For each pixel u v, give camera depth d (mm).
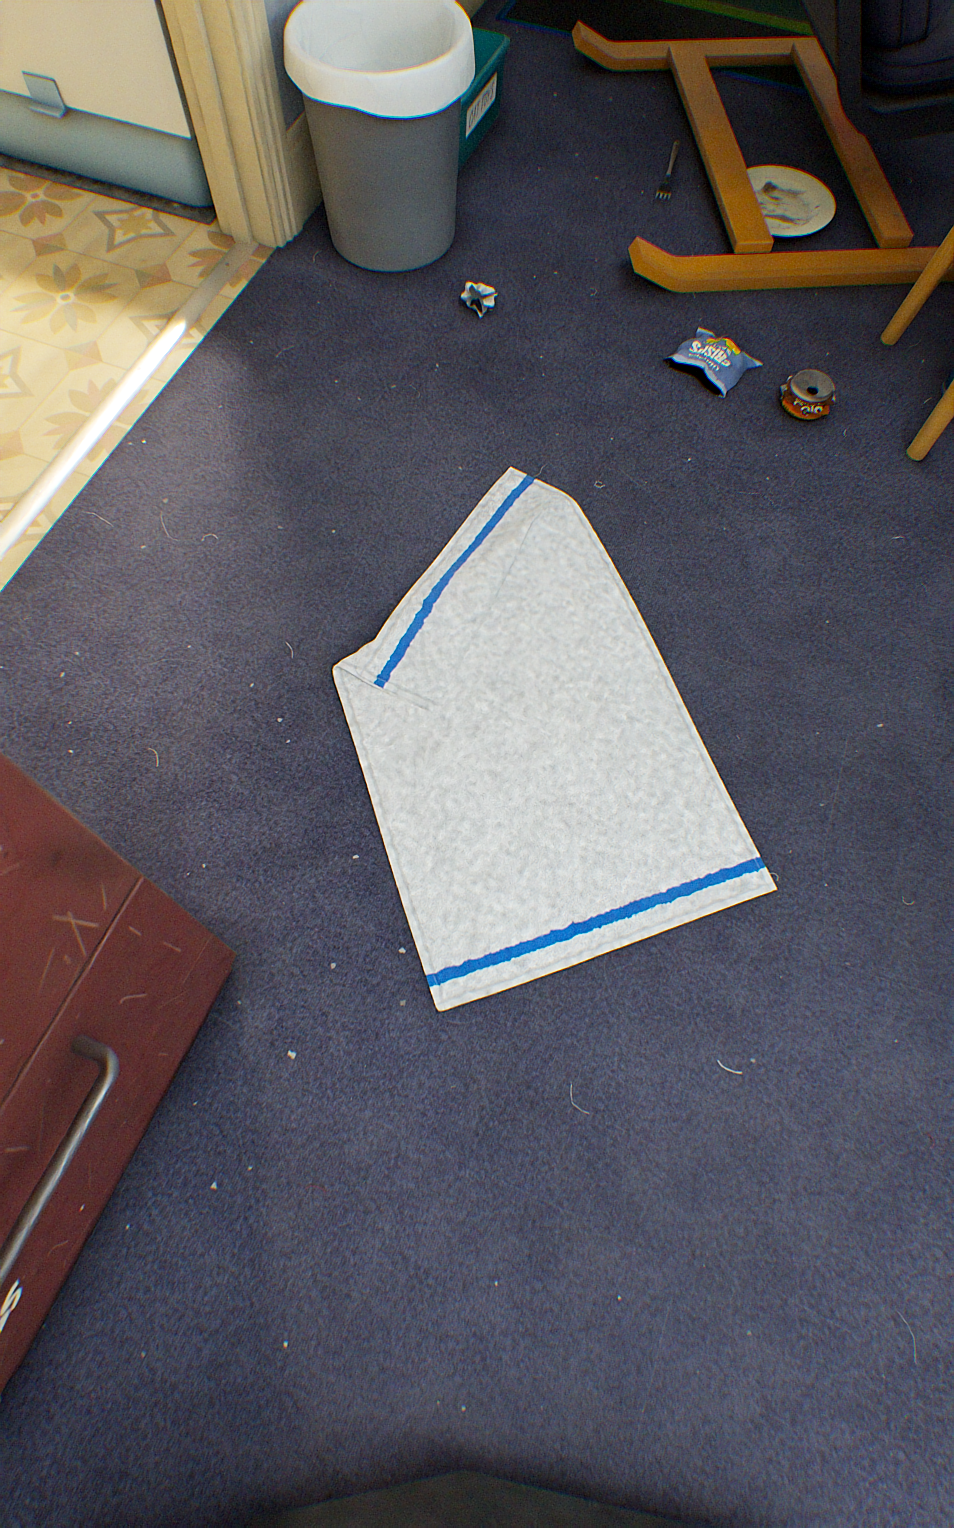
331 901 921
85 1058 603
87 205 1416
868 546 1126
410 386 1242
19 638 1058
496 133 1506
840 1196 804
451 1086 844
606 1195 804
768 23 1664
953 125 1181
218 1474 713
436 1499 637
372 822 959
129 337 1283
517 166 1466
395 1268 778
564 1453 720
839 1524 700
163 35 1154
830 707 1024
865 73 1149
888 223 1342
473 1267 778
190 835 952
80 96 1288
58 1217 660
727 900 920
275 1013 872
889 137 1191
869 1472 715
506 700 1020
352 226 1284
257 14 1105
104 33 1184
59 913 501
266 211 1315
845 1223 794
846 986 886
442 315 1306
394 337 1285
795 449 1196
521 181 1448
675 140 1502
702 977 889
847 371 1262
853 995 882
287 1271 776
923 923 914
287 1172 811
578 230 1394
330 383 1244
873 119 1166
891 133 1186
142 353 1267
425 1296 769
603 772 982
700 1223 794
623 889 924
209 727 1008
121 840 949
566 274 1348
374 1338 755
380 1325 759
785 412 1226
